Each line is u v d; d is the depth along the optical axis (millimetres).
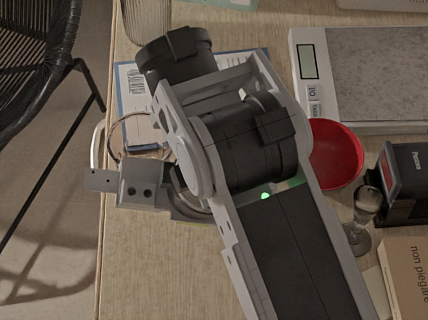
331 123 1055
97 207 2069
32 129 2204
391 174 958
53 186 2102
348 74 1135
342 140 1061
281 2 1251
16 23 1868
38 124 2214
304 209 488
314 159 1075
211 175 484
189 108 567
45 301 1920
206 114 495
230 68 540
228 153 477
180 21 1225
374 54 1157
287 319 471
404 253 968
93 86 2089
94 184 689
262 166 486
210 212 629
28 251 1995
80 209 2064
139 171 678
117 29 1214
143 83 1151
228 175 480
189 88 532
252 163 483
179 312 959
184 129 488
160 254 1002
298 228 485
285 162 489
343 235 487
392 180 961
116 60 1180
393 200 970
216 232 1021
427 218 1013
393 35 1179
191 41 572
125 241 1012
